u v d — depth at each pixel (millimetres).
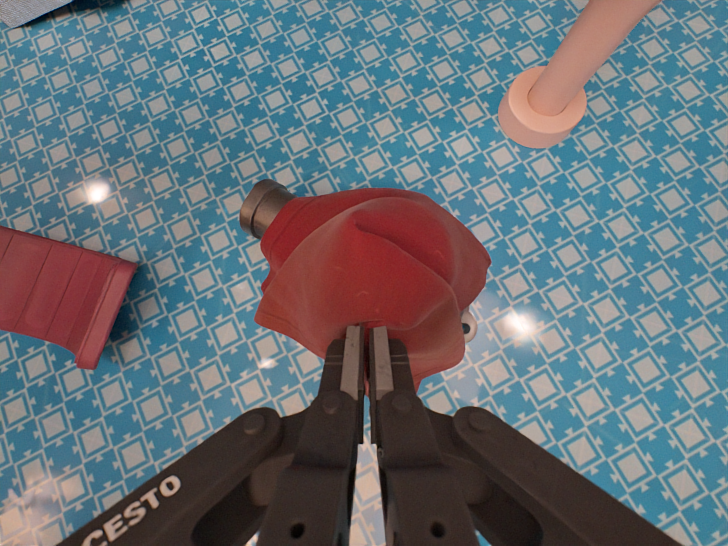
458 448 70
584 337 223
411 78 266
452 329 140
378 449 78
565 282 230
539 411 215
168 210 253
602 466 207
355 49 274
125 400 227
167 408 225
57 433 225
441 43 271
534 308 228
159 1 292
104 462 220
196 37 283
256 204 197
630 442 209
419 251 127
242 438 68
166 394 227
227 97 270
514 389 218
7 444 225
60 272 236
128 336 236
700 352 218
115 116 271
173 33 284
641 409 213
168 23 287
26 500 218
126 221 253
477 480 69
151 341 234
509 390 218
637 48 263
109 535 50
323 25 279
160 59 280
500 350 223
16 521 216
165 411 225
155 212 253
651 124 250
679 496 203
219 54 278
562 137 241
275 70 273
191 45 281
